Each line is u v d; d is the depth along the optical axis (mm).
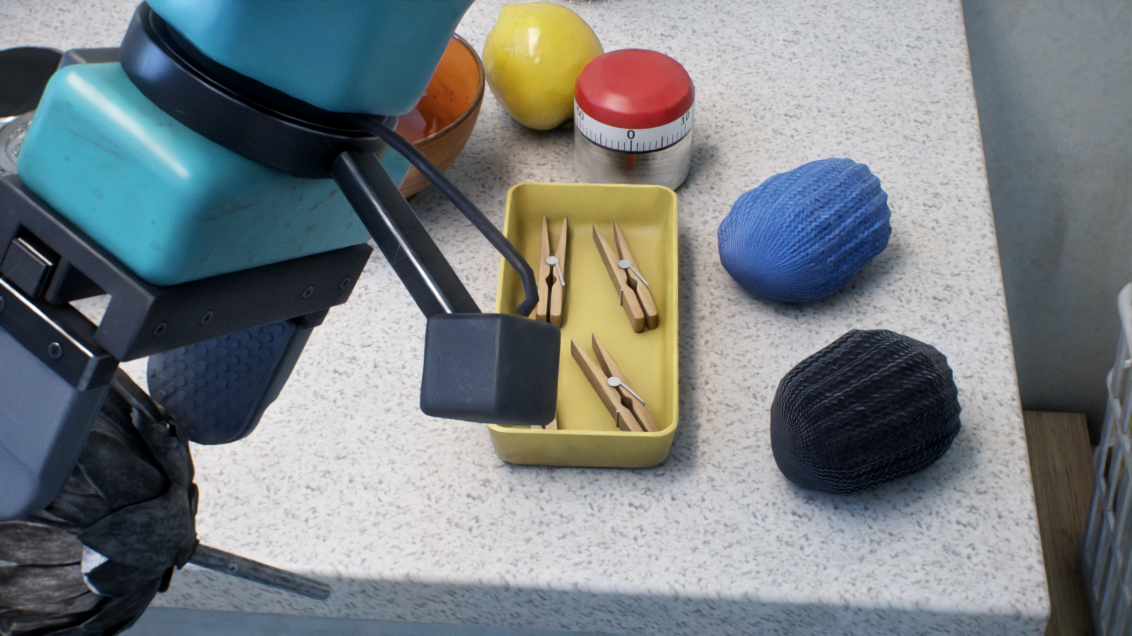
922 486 777
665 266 866
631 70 894
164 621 830
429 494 772
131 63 417
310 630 827
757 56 1008
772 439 767
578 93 892
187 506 496
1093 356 1478
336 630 825
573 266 873
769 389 819
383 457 788
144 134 401
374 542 753
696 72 996
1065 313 1445
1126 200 1356
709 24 1030
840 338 778
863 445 743
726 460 787
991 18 1248
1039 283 1424
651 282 865
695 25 1030
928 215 909
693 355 835
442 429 800
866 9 1043
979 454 791
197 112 408
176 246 402
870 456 743
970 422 805
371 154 424
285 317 469
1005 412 809
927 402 752
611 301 855
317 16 396
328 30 398
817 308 858
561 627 758
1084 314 1444
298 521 761
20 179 423
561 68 912
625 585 738
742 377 824
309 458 787
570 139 952
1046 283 1423
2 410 429
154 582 492
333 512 765
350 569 743
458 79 909
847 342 774
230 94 406
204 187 397
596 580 739
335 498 770
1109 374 1269
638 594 738
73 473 538
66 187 410
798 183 843
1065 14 1241
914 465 762
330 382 821
